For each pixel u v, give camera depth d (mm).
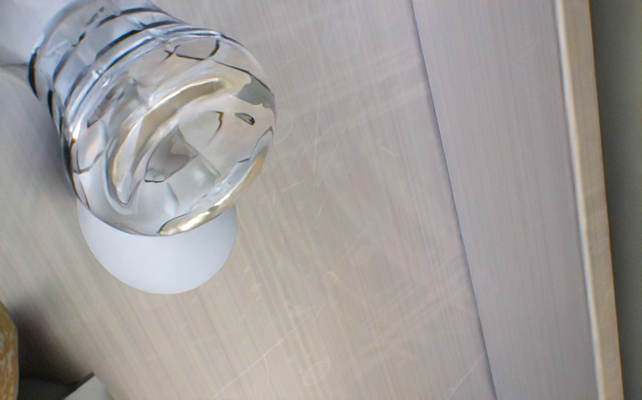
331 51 512
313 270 580
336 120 535
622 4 502
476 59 499
